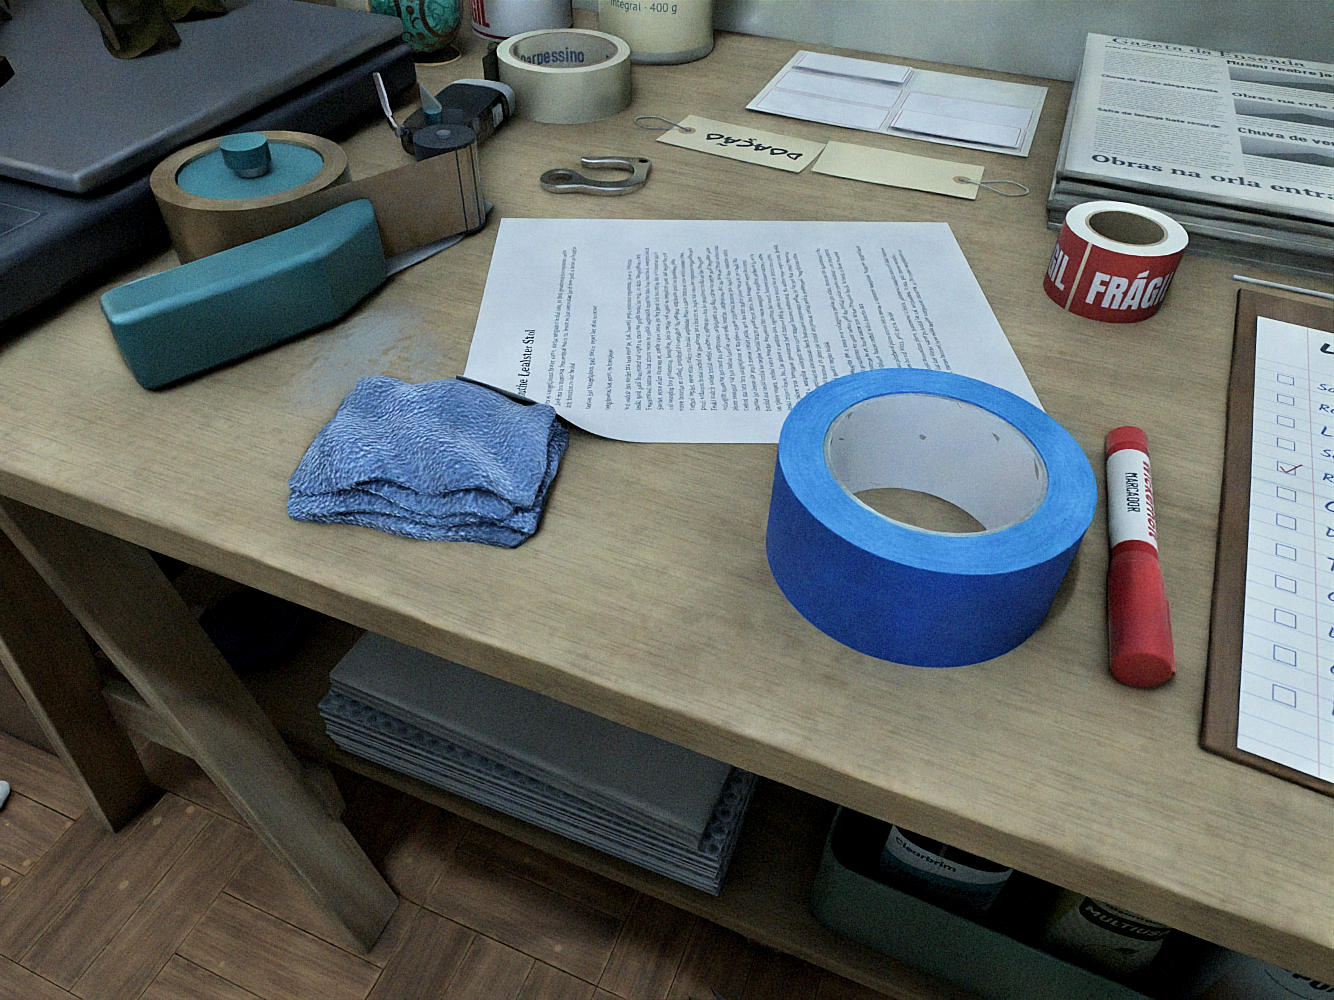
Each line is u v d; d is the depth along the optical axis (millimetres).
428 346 470
